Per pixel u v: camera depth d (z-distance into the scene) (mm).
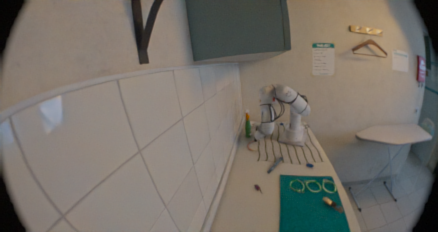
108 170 163
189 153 389
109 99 171
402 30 591
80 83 128
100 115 157
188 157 383
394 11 560
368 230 732
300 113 803
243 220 496
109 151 168
